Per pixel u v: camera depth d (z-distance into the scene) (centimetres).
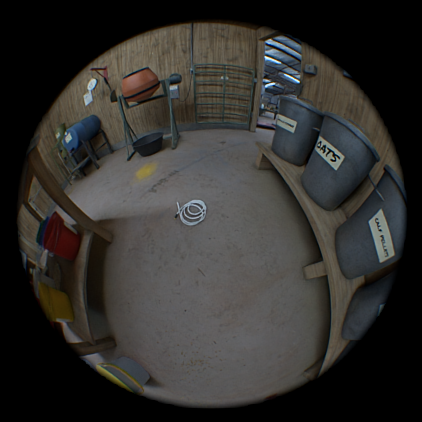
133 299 40.8
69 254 25.8
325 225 38.8
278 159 68.4
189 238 62.4
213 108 137.5
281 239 61.0
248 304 42.5
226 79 90.3
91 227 41.0
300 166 66.7
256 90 99.5
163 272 51.5
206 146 124.5
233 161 104.8
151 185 86.9
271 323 34.6
